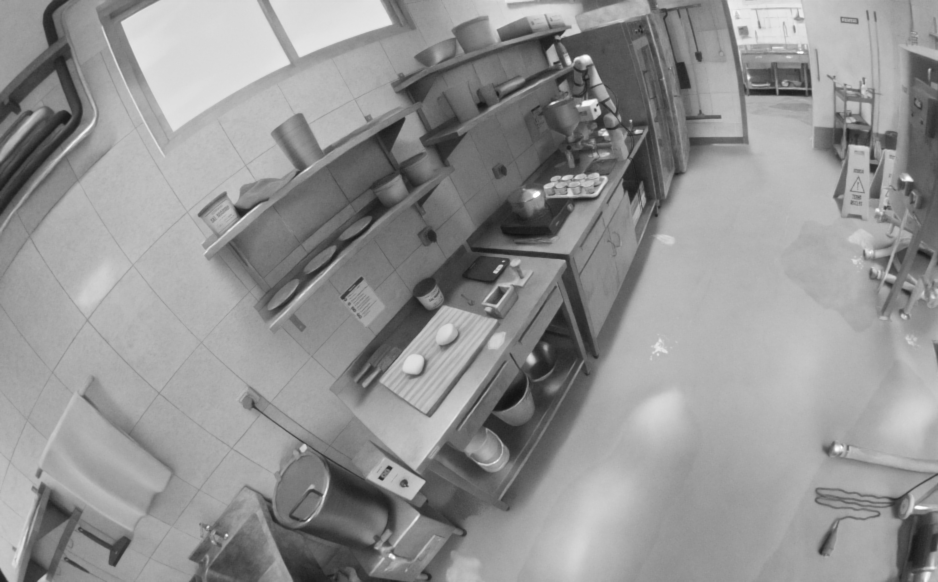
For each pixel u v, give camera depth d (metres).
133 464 0.585
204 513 0.853
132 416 0.676
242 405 1.014
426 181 1.339
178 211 0.809
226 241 0.763
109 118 0.520
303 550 0.962
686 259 2.254
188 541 0.758
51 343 0.421
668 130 2.810
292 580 0.671
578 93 1.910
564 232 1.598
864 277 1.246
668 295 2.093
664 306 2.041
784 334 1.416
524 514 1.410
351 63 1.203
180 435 0.828
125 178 0.627
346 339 1.401
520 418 1.583
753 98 4.088
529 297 1.339
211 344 0.948
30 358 0.333
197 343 0.904
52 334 0.427
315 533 0.861
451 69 1.622
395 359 1.378
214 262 0.940
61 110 0.344
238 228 0.786
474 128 1.819
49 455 0.304
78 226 0.504
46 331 0.405
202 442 0.898
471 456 1.412
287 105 1.045
